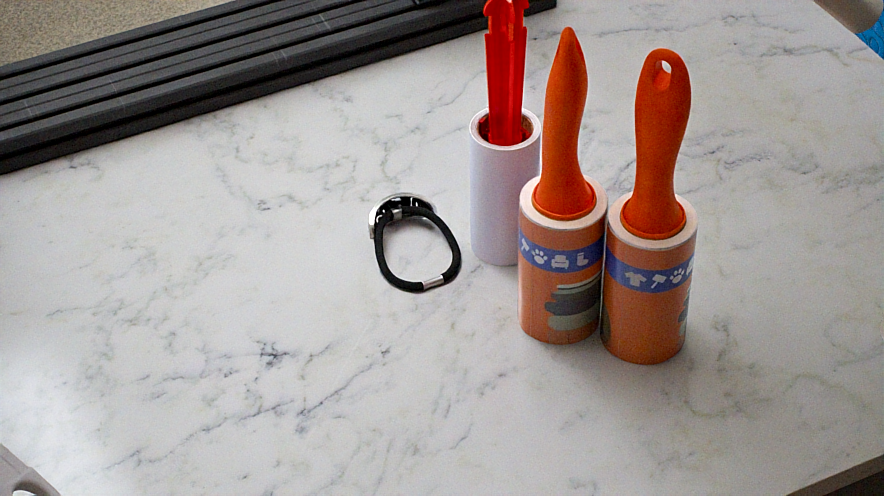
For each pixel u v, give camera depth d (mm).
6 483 821
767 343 1087
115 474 1018
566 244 1027
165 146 1243
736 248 1153
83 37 2617
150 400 1061
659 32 1336
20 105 1233
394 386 1066
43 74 1260
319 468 1018
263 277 1140
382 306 1118
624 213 1023
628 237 1013
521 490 1003
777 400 1051
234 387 1067
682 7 1360
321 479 1012
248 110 1273
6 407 1059
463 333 1098
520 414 1047
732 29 1337
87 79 1261
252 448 1030
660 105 951
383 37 1300
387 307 1117
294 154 1234
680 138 967
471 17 1334
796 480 1005
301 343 1094
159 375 1076
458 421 1043
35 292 1133
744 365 1073
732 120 1254
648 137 967
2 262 1155
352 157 1230
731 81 1288
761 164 1216
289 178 1214
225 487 1009
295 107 1274
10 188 1212
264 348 1092
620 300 1045
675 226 1013
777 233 1163
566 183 1014
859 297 1116
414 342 1093
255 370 1078
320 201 1196
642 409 1048
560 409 1049
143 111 1243
